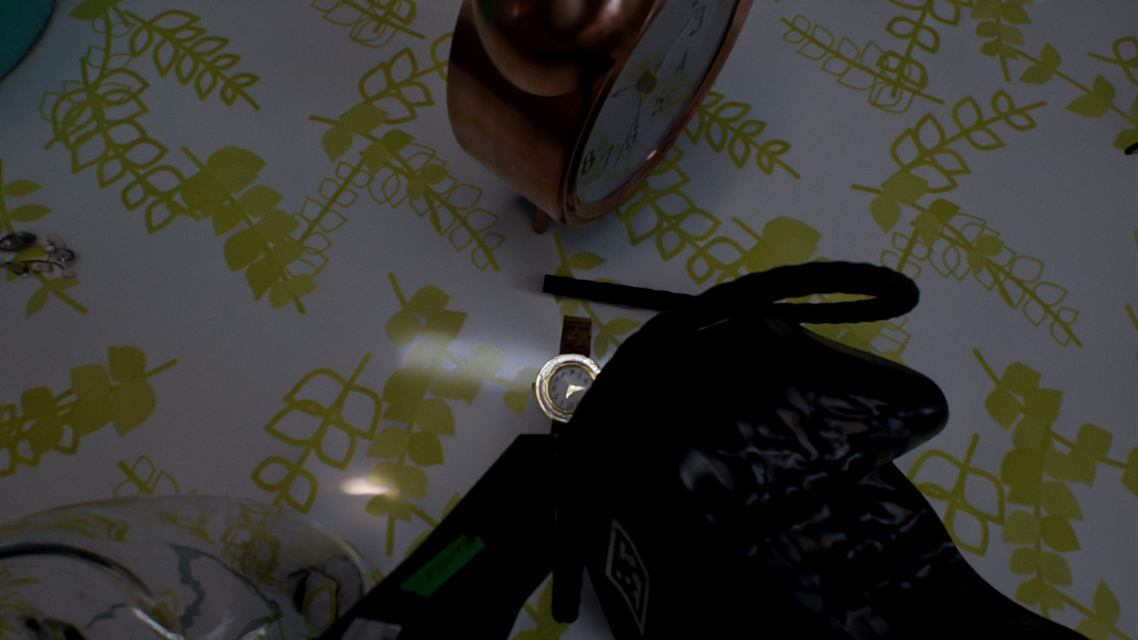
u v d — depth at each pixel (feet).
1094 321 0.834
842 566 0.725
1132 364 0.819
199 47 0.922
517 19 0.448
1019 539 0.755
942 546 0.738
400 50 0.928
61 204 0.848
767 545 0.737
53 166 0.863
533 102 0.546
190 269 0.826
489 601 0.345
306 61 0.920
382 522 0.744
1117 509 0.767
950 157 0.899
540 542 0.423
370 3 0.951
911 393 0.637
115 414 0.772
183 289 0.818
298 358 0.796
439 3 0.954
